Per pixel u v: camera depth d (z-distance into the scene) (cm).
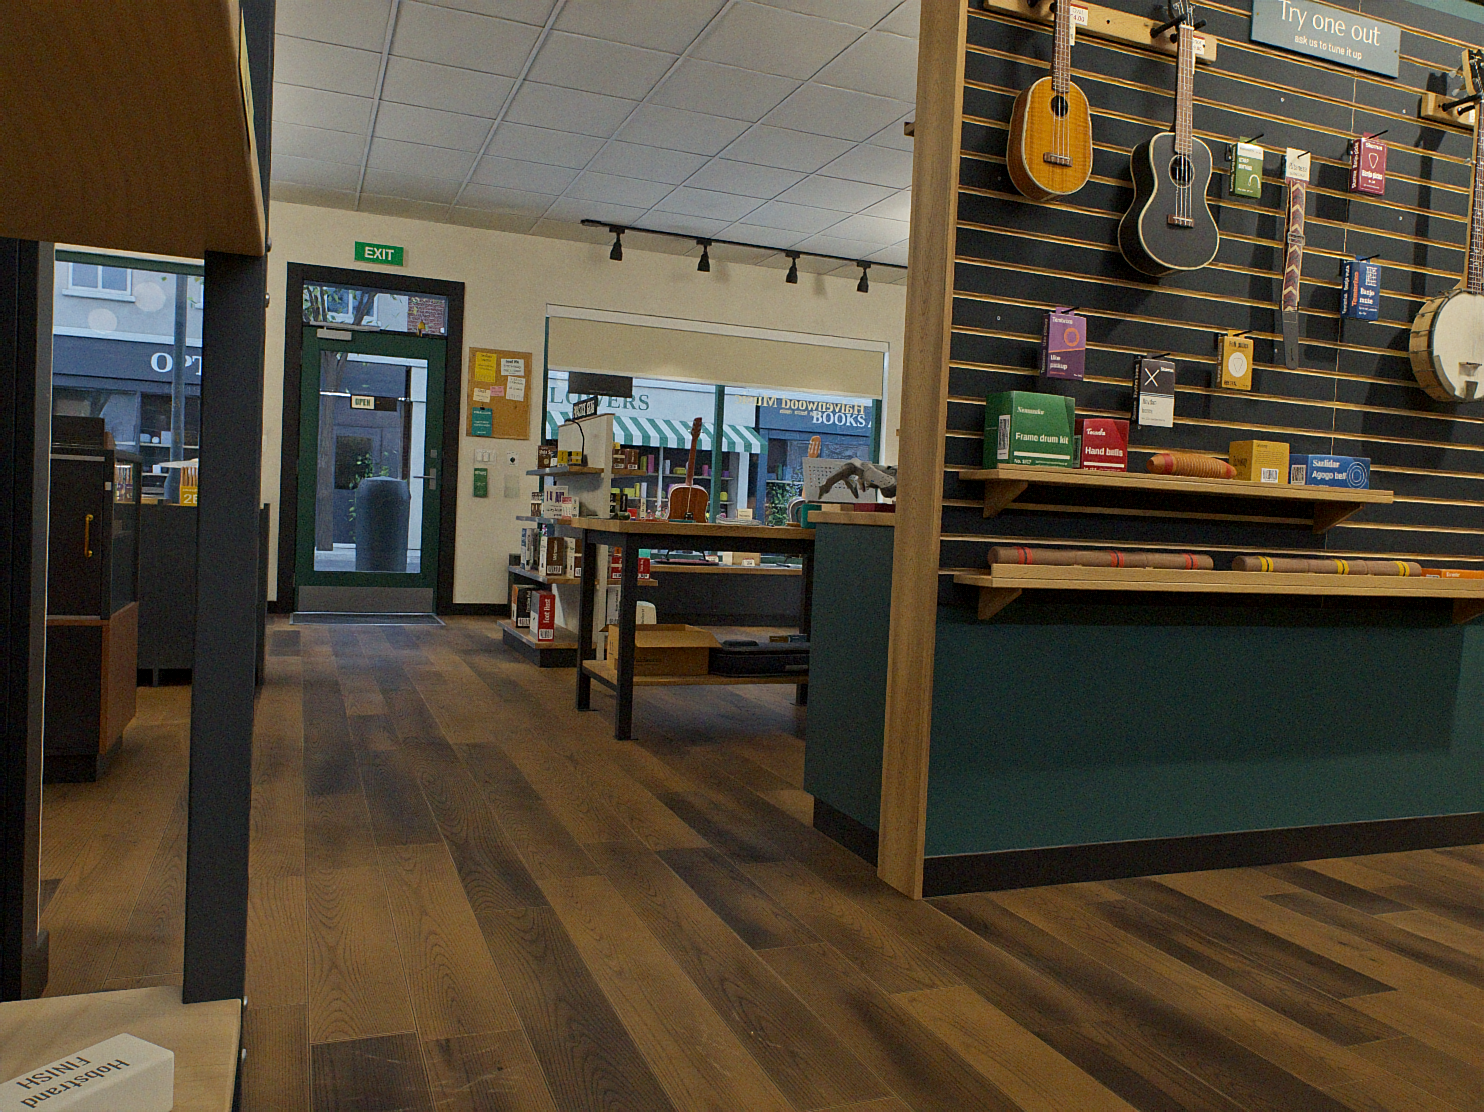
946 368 242.2
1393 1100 166.7
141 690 460.3
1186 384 267.3
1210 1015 193.5
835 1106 157.8
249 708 59.6
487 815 297.9
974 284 244.3
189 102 36.0
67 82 34.7
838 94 536.0
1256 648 282.0
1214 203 269.5
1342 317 278.2
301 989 187.5
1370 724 298.0
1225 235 271.3
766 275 910.9
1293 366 271.8
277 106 587.5
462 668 562.8
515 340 839.0
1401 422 294.3
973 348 245.0
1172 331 265.0
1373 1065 177.6
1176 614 271.9
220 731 59.1
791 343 926.7
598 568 589.3
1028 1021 187.8
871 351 954.3
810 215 751.2
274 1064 162.4
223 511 58.7
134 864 246.2
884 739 259.7
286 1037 170.6
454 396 822.3
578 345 860.3
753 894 244.9
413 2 457.1
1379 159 277.7
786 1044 175.7
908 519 252.5
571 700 483.1
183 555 470.4
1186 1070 173.1
